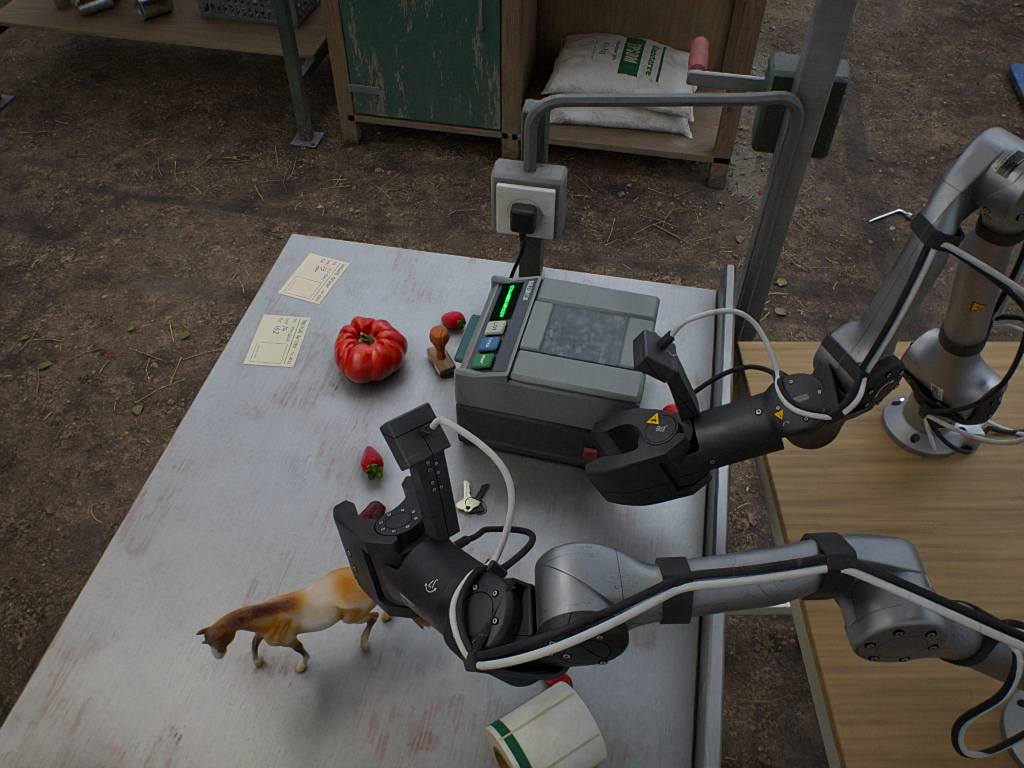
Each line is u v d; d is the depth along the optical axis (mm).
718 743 841
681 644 967
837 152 3175
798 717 1773
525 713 835
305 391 1216
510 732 818
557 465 1134
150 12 3236
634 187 3014
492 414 1090
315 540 1053
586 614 585
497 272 1393
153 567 1026
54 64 3555
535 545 1052
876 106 3395
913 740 869
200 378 2386
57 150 3132
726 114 2802
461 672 943
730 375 1171
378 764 877
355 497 1096
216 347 2469
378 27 2811
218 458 1136
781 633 1895
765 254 1351
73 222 2849
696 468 939
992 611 965
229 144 3170
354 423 1178
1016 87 3469
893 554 611
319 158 3116
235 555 1038
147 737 893
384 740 893
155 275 2673
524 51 3023
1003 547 1021
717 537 998
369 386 1224
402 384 1227
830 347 881
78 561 2001
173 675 937
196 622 979
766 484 1116
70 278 2662
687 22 3116
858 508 1056
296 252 1422
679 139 2994
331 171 3062
